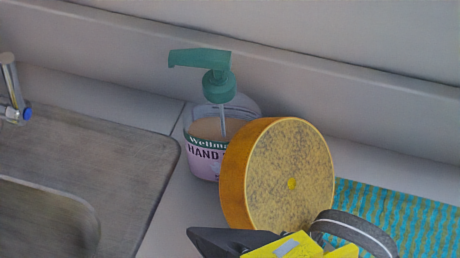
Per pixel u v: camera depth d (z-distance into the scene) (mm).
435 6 678
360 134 817
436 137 782
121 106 872
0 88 893
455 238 758
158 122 857
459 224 766
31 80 898
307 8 728
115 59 851
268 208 702
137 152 832
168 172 815
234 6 757
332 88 774
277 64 772
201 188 806
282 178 715
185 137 761
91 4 824
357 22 722
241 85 816
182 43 793
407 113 768
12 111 792
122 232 777
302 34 758
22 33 868
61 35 848
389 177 805
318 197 748
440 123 764
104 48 842
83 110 871
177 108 867
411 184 799
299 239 453
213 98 707
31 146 842
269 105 828
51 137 848
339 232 682
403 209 779
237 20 771
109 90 886
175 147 832
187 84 845
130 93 882
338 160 819
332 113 805
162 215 790
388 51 738
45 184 813
